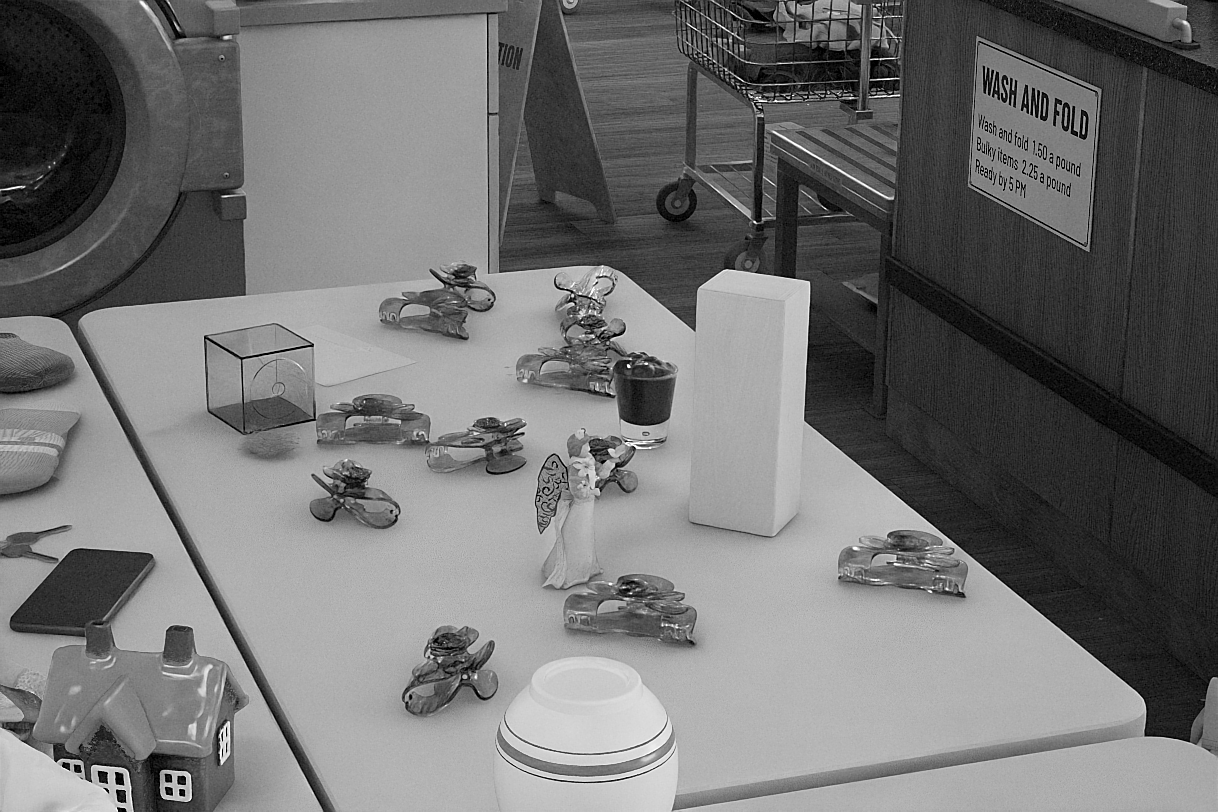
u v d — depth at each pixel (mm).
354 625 2060
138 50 3688
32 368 2561
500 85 6130
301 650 2016
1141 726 1937
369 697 1940
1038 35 4240
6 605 2089
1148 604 4100
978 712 1928
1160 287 3962
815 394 5172
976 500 4629
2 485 2293
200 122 3760
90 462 2389
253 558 2184
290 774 1825
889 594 2129
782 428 2214
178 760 1742
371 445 2439
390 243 4357
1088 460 4226
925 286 4690
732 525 2250
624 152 6981
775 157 6175
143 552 2170
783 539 2236
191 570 2160
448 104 4313
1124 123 4013
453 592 2123
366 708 1923
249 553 2194
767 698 1946
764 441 2214
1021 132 4320
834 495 2333
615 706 1394
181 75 3728
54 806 1370
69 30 3688
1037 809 1789
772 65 5804
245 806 1781
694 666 1997
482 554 2198
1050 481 4354
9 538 2211
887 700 1945
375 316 2808
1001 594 2131
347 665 1992
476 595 2118
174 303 2844
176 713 1735
